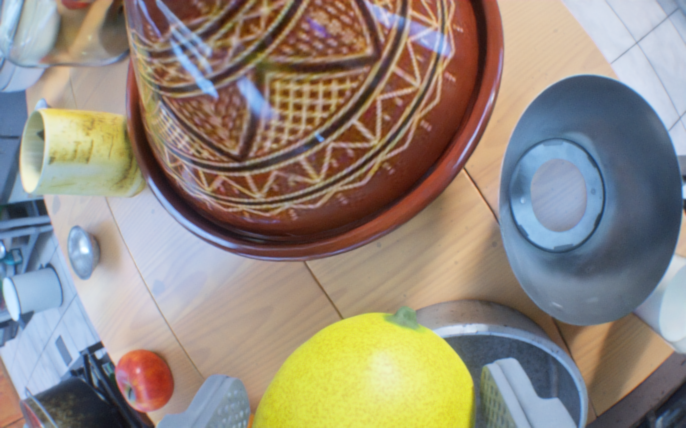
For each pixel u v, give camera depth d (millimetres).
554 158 235
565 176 235
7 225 1168
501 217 168
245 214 222
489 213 251
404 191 220
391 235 269
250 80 147
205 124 165
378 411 84
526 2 228
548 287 192
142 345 343
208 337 317
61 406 776
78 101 348
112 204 337
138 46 133
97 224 347
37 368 2007
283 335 297
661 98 893
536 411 69
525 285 173
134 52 142
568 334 241
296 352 112
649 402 259
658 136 149
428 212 262
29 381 2164
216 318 312
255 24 130
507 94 241
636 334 224
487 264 254
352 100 170
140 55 138
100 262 350
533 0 227
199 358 323
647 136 159
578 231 234
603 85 155
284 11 132
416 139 196
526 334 184
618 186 208
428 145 203
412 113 187
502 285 252
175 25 119
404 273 269
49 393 796
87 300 366
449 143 214
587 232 232
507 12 234
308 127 172
